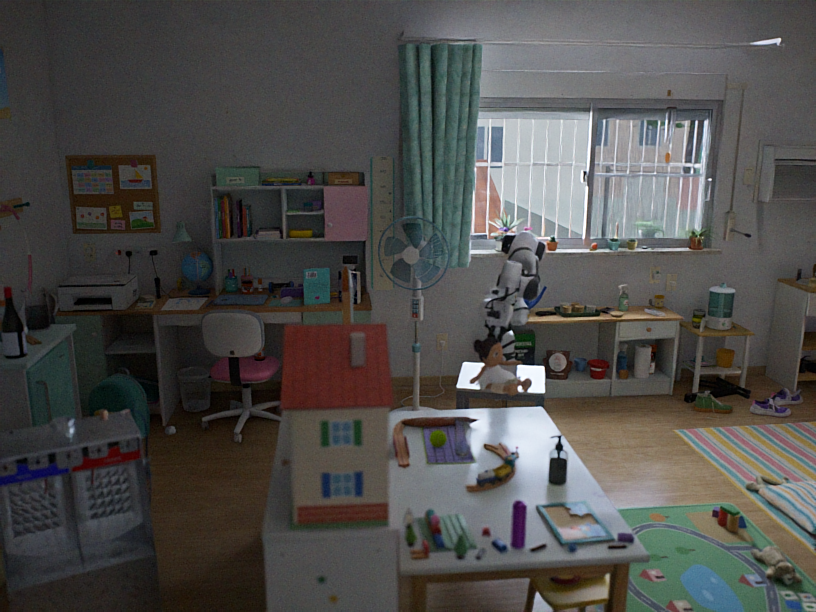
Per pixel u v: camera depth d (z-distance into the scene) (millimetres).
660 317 4975
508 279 3186
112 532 2610
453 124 4485
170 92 4678
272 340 5068
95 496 2587
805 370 5234
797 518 3437
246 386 4513
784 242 5309
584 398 5071
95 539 2584
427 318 5199
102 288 4503
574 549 2218
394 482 2661
